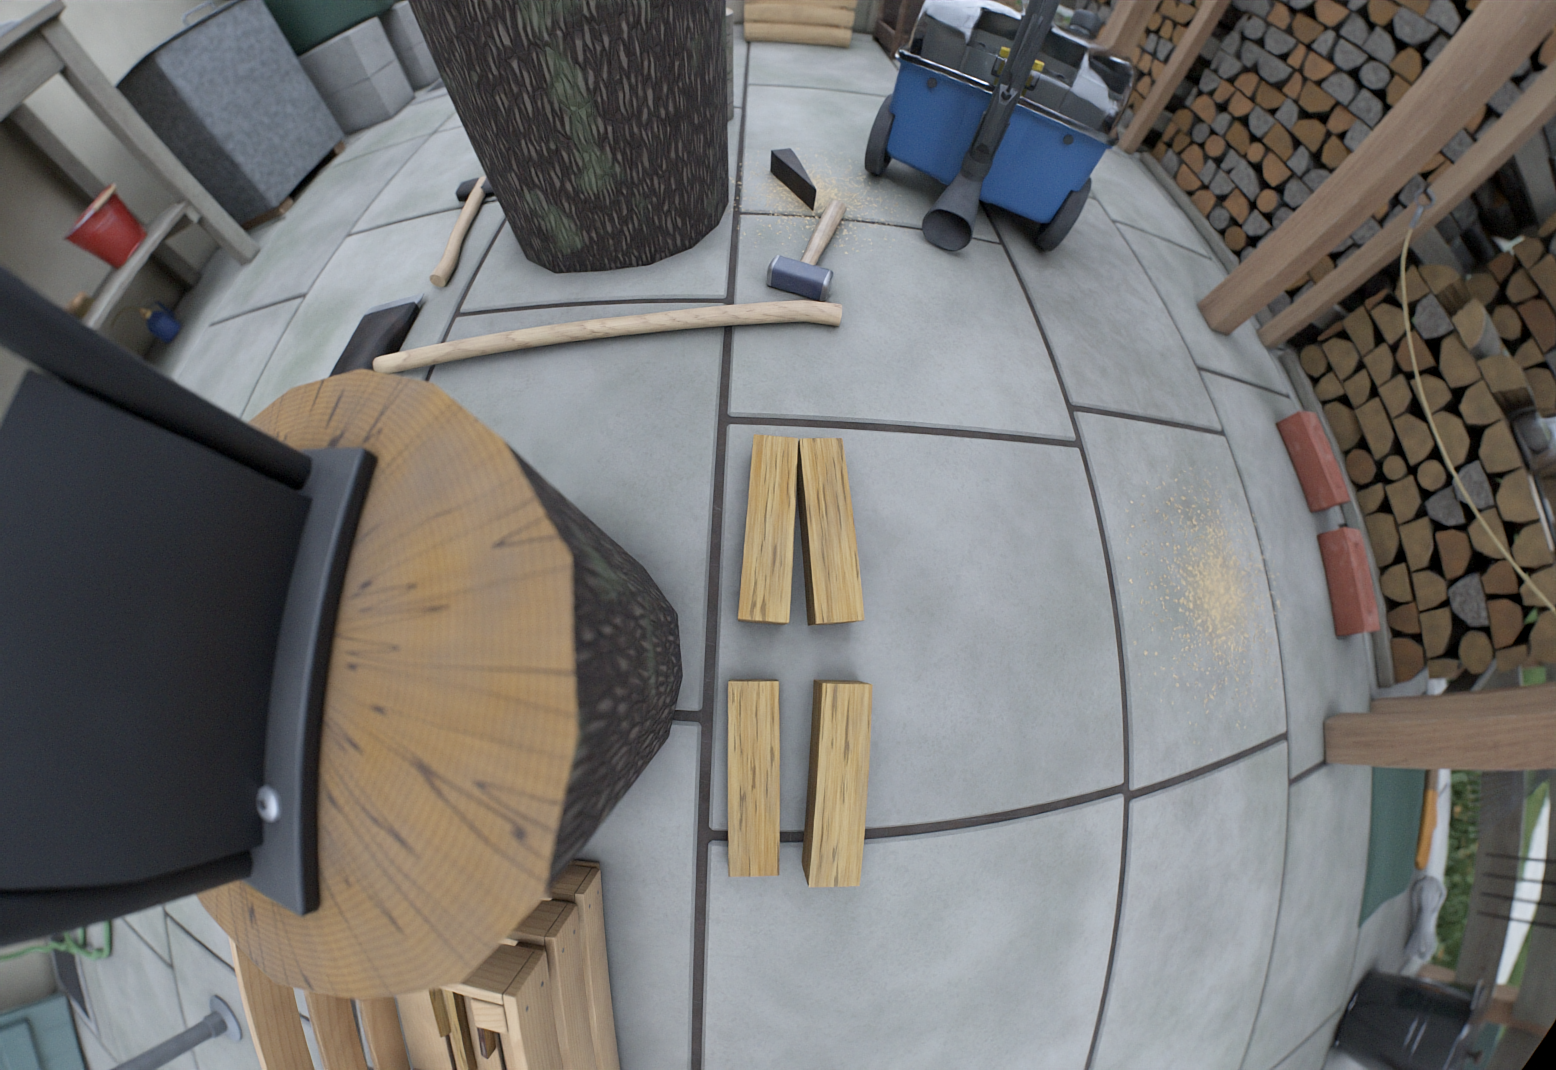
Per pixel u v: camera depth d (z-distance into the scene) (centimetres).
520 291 60.4
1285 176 47.2
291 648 12.6
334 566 14.2
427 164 80.9
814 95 88.5
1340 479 43.1
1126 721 38.7
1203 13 43.1
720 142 53.0
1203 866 30.0
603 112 37.7
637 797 37.3
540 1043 15.3
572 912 25.3
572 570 15.3
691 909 33.2
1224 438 52.5
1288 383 59.0
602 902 31.6
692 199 55.1
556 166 43.4
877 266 61.9
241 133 56.2
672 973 30.4
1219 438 52.4
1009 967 28.9
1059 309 60.4
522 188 46.1
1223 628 41.4
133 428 6.9
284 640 12.7
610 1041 24.4
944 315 58.5
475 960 9.9
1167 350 58.8
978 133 48.4
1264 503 48.1
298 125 72.7
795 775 38.1
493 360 55.4
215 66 39.3
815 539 41.4
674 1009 28.7
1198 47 51.9
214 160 55.3
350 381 18.6
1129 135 88.2
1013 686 40.6
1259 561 44.6
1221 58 49.0
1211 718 37.2
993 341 57.0
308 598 13.3
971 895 32.7
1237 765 34.3
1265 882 26.7
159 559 7.7
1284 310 54.9
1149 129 86.2
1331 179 26.7
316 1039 14.1
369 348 51.2
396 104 99.1
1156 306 63.1
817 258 59.1
